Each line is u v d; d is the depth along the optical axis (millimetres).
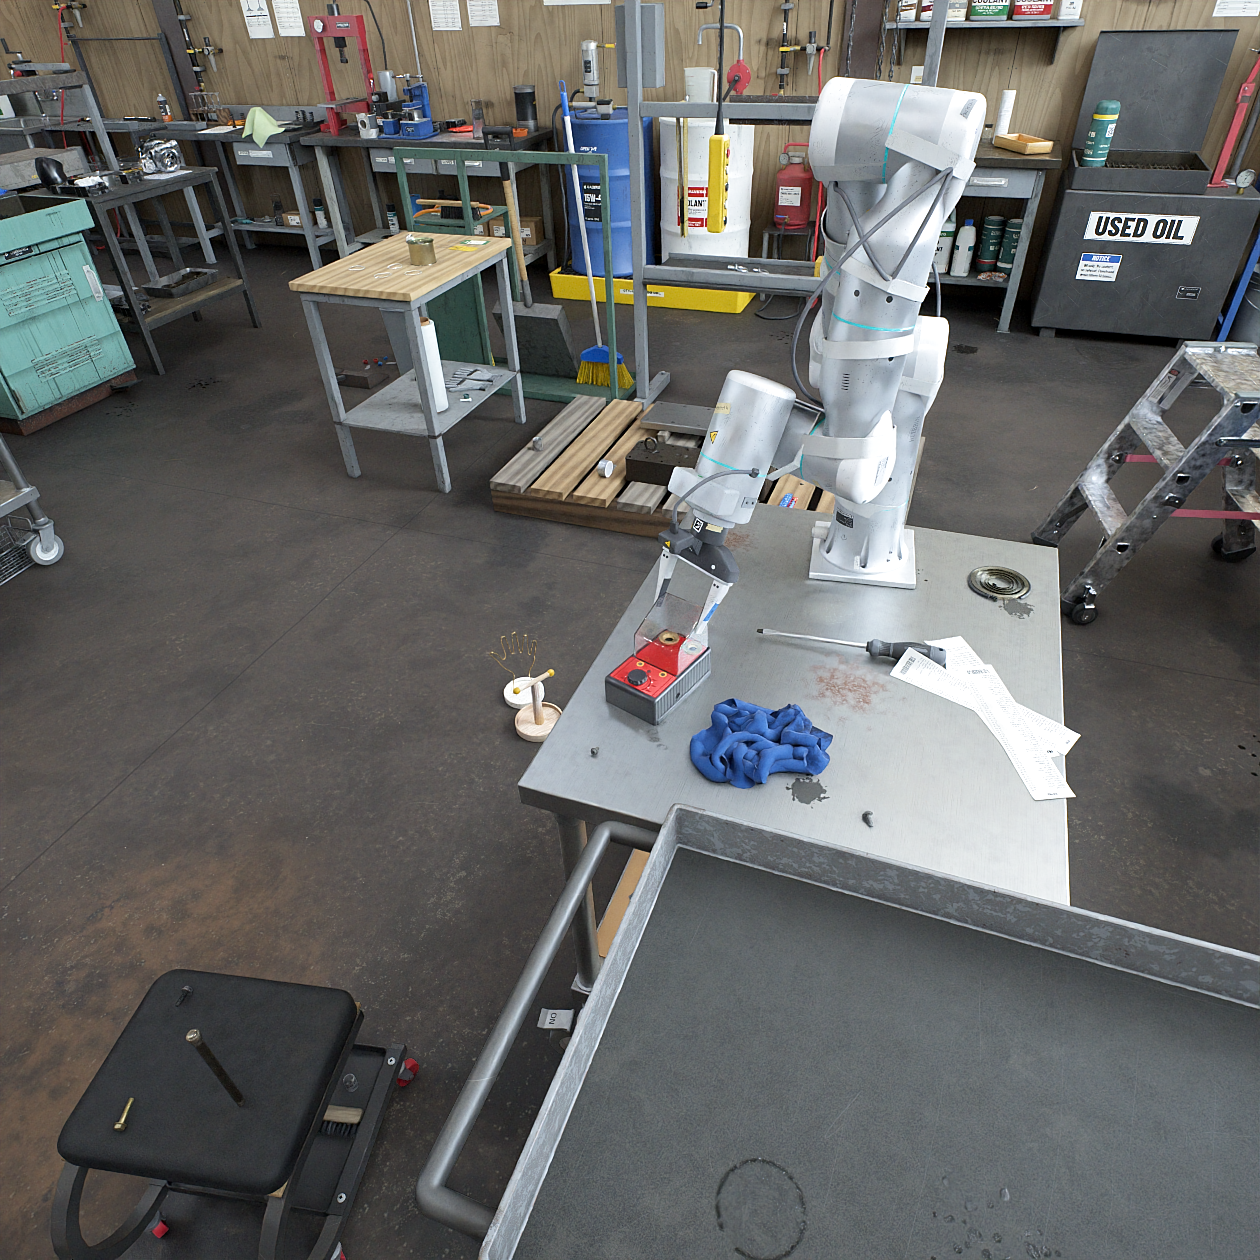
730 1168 750
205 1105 1266
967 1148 757
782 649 1360
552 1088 741
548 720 2461
